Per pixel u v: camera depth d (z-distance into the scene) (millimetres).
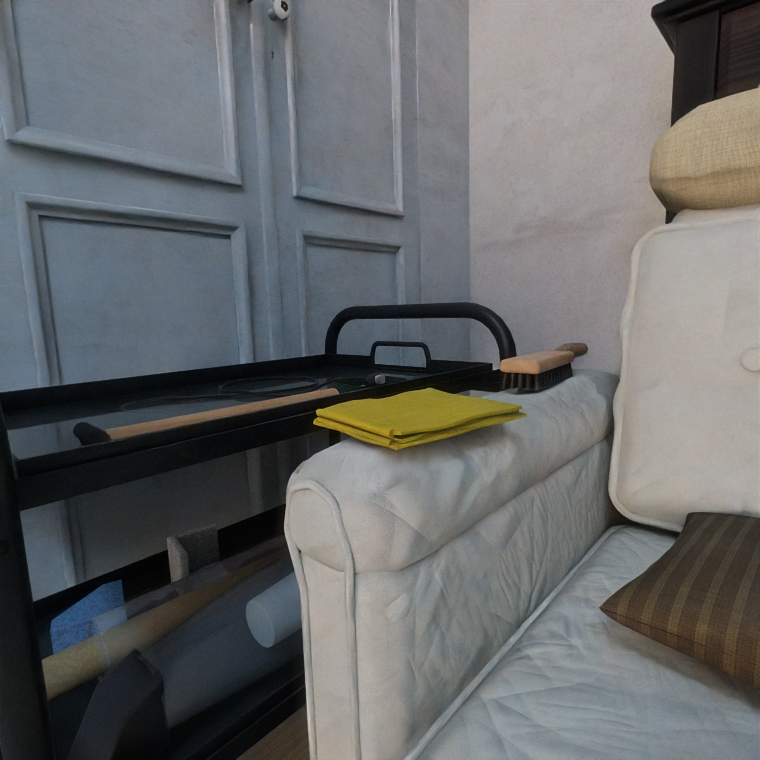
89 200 677
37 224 630
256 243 882
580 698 297
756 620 269
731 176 500
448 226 1329
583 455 509
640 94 1079
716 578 306
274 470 951
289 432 438
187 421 433
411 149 1188
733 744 263
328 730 320
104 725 390
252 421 414
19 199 608
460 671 338
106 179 691
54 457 307
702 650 277
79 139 658
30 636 282
